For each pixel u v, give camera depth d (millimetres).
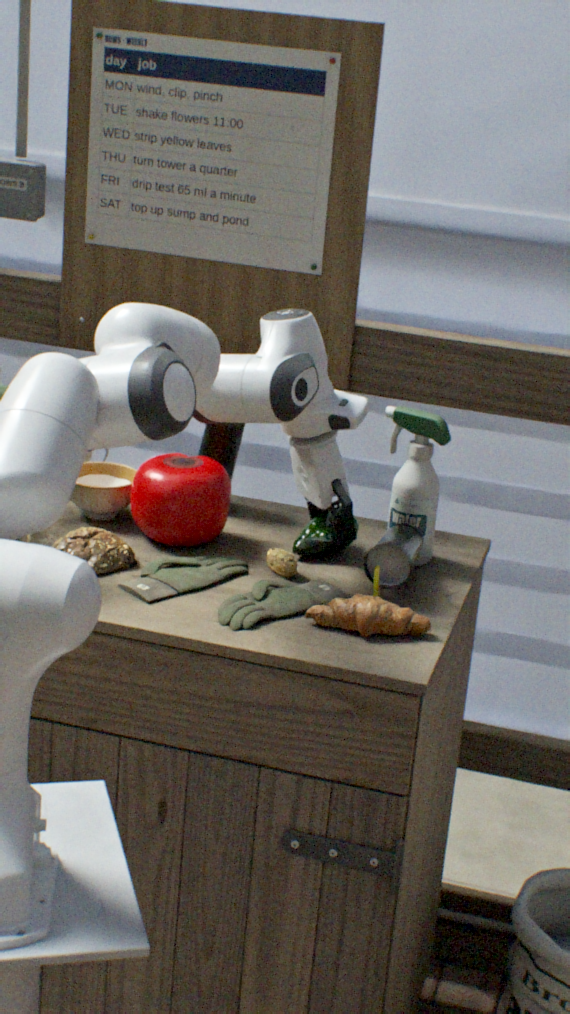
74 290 2669
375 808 2117
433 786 2371
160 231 2594
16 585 1610
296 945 2216
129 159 2572
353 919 2178
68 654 2175
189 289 2613
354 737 2094
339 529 2379
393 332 2554
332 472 2338
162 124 2540
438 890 2718
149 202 2584
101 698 2182
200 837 2206
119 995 2325
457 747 2630
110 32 2518
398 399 2589
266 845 2181
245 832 2183
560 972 2368
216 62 2486
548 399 2519
